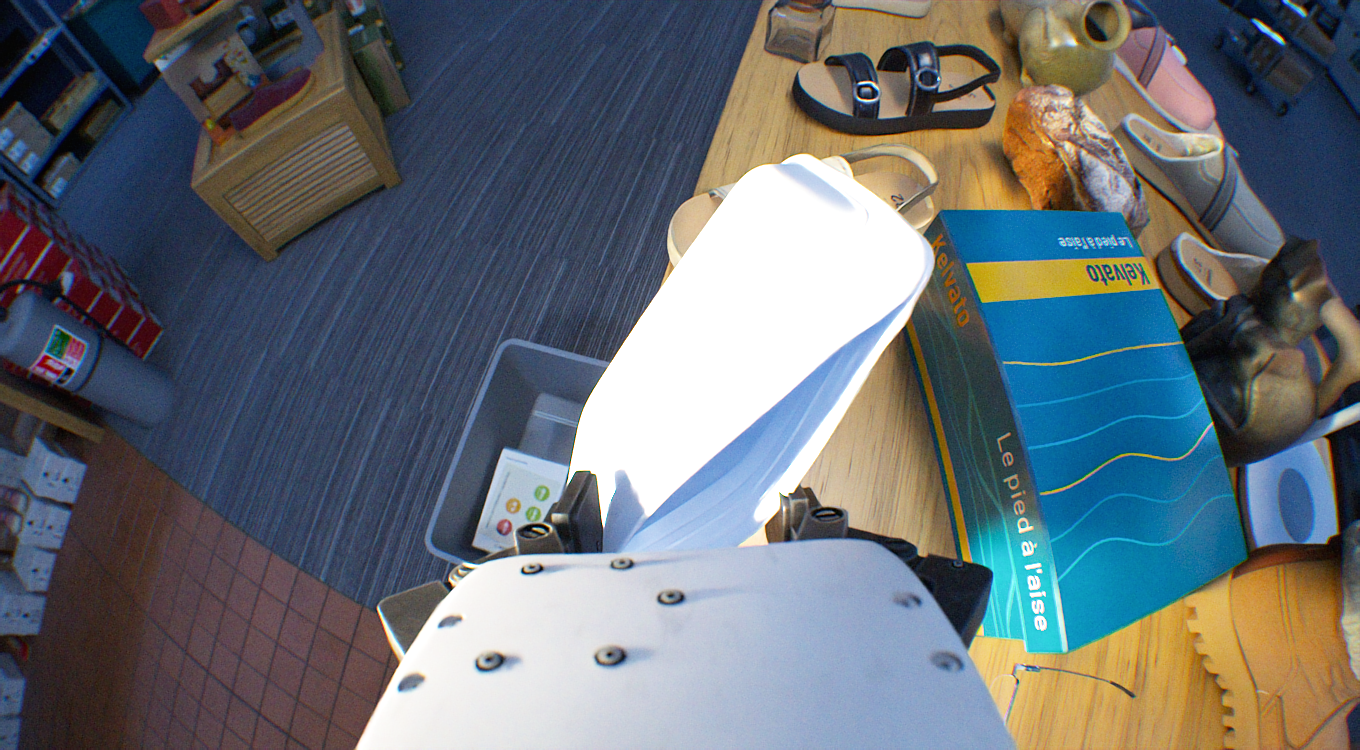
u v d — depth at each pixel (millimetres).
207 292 1425
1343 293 1240
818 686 61
